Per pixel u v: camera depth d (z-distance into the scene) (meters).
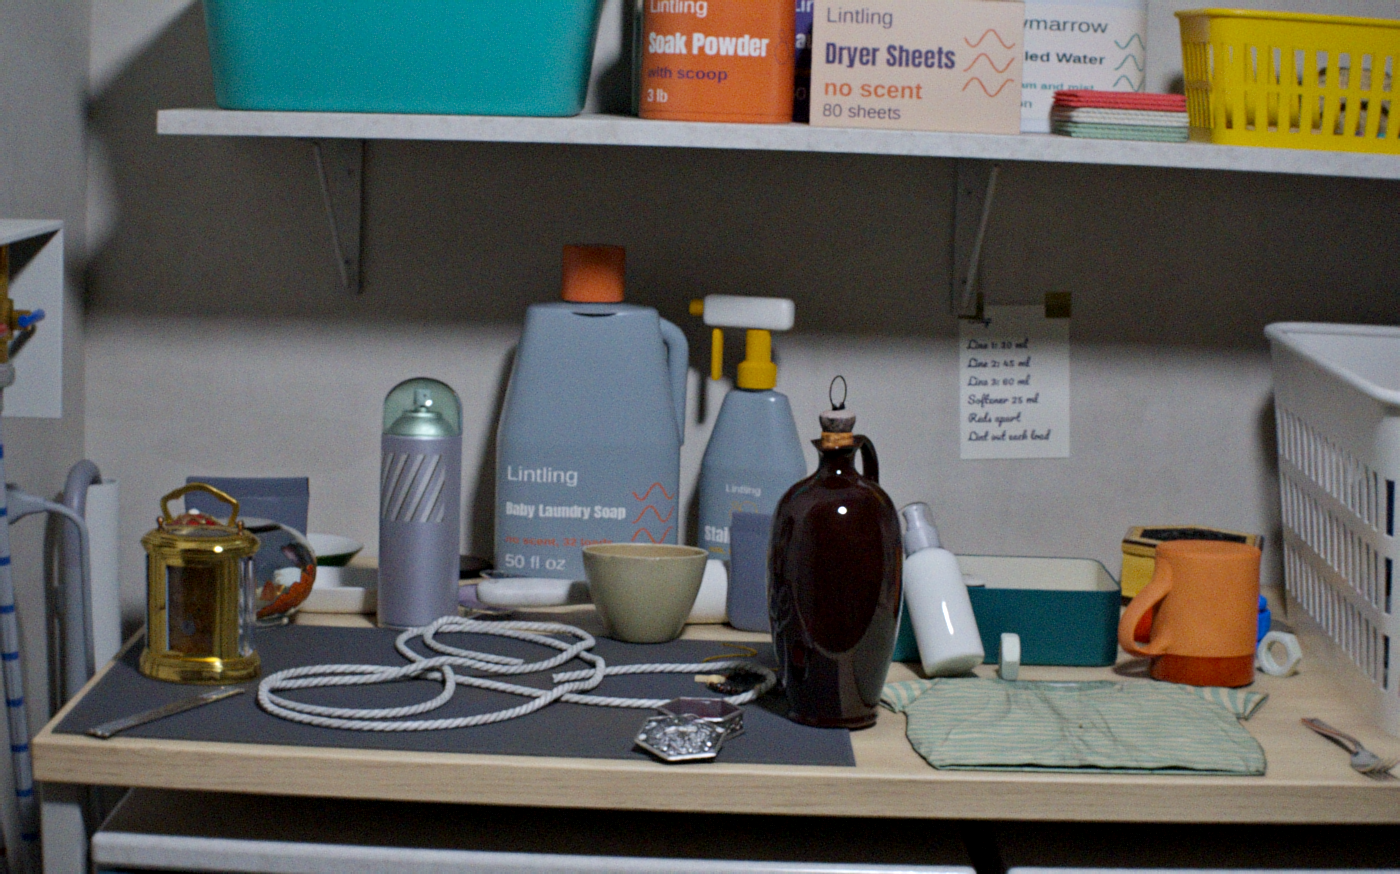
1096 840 1.810
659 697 1.888
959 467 2.387
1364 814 1.713
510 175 2.349
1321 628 2.072
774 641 1.822
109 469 2.387
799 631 1.795
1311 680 2.009
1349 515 1.930
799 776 1.708
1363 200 2.352
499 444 2.269
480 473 2.388
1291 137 2.081
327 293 2.364
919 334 2.370
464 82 2.062
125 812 1.789
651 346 2.262
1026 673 2.012
